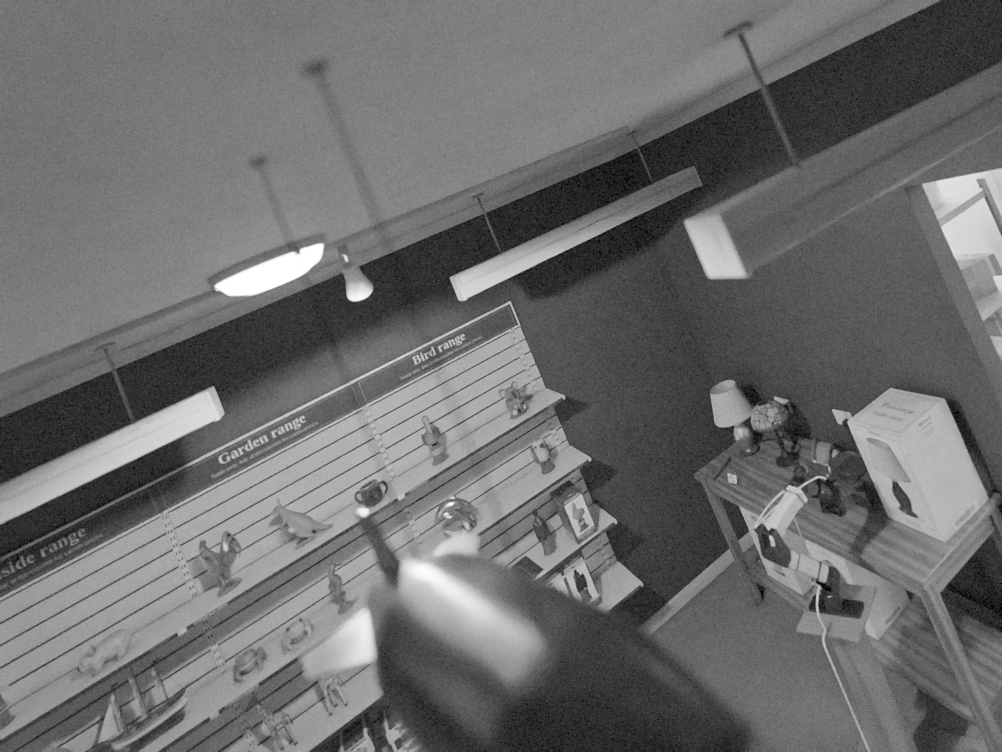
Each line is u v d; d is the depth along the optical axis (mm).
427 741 463
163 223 716
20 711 2370
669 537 3695
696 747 330
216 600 2608
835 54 2356
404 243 3425
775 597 3396
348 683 2884
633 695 368
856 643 2201
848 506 2674
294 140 608
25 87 306
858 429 2479
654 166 3748
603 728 357
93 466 1957
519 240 3705
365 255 3320
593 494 3566
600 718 363
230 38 347
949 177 2131
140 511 2718
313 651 673
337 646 662
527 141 1498
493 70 672
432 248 3489
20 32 262
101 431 2744
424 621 524
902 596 2769
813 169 1069
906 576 2198
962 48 1943
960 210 2512
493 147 1331
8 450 2610
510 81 763
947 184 5373
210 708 2505
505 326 3533
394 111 664
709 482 3325
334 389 3146
